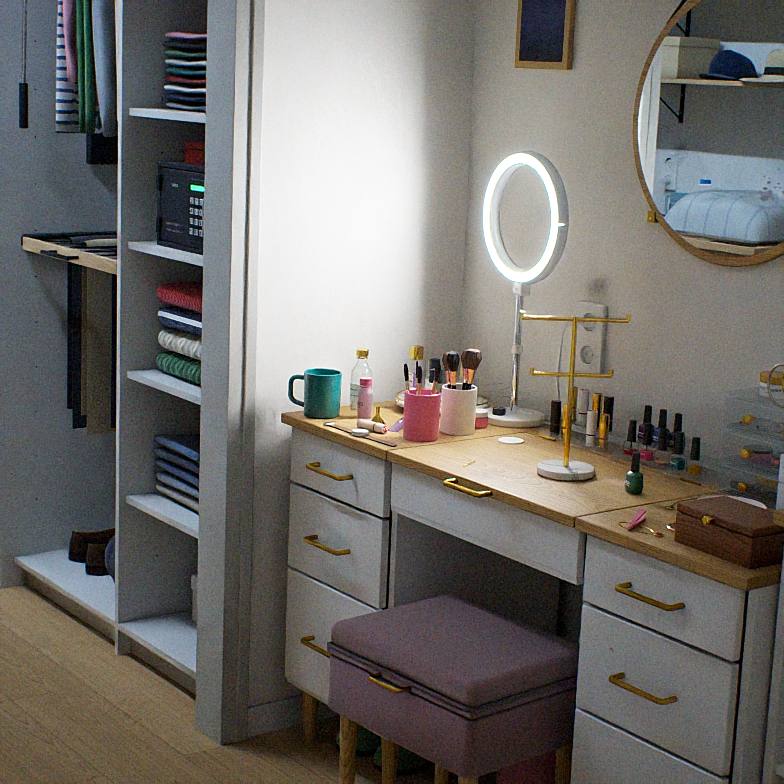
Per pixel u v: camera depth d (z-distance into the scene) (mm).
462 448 3221
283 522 3601
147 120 3889
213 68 3373
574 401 3361
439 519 3085
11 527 4578
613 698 2735
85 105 4150
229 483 3486
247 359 3448
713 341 3174
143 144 3894
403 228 3651
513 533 2912
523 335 3628
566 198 3291
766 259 3028
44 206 4458
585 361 3464
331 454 3359
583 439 3345
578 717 2811
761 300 3068
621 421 3400
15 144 4375
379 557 3252
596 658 2761
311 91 3437
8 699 3810
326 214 3518
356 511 3304
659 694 2646
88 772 3440
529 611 3500
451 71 3650
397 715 2905
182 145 3958
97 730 3656
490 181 3477
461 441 3282
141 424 4033
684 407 3252
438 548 3309
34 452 4577
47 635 4238
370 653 2947
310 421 3408
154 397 4041
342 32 3456
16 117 4362
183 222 3754
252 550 3565
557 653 2911
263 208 3419
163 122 3915
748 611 2504
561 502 2847
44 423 4579
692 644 2577
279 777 3454
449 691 2790
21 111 4287
